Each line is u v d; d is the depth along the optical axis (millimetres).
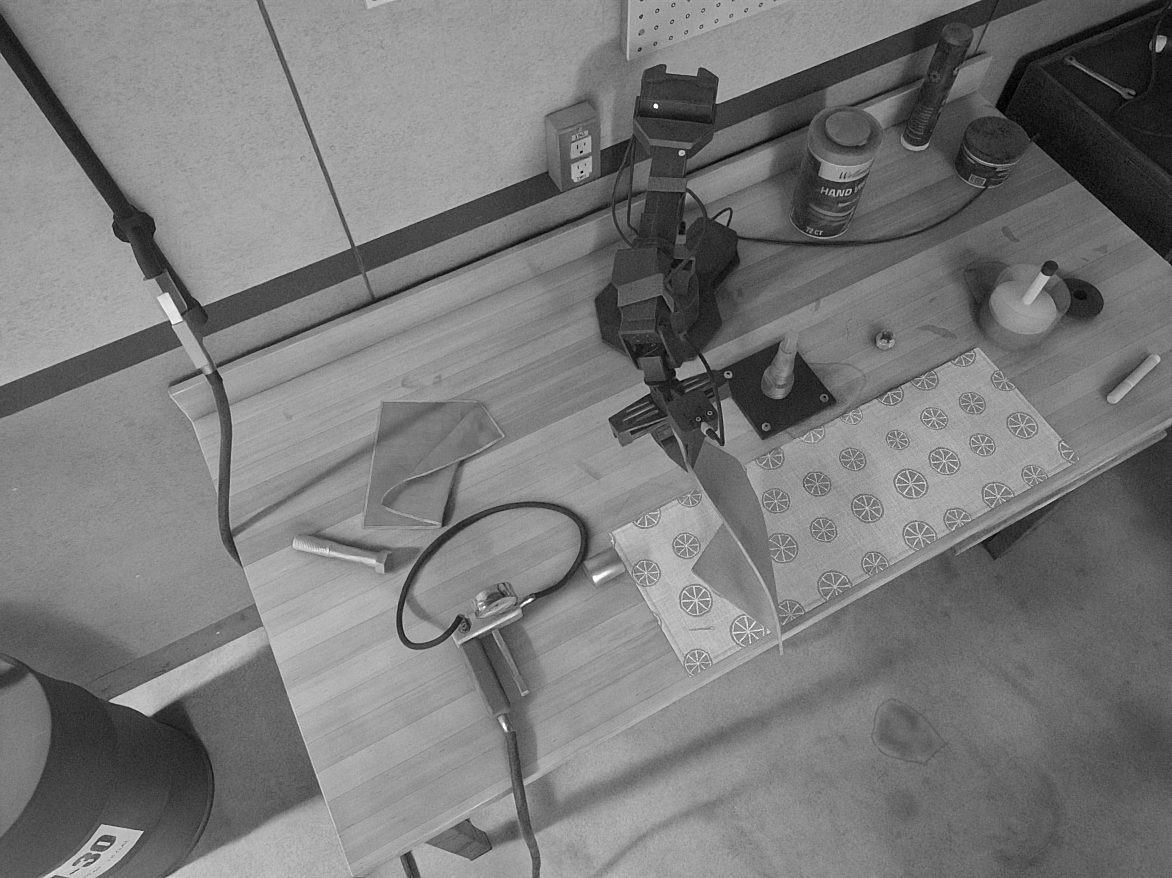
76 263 1076
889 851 1863
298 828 1903
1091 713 1996
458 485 1307
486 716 1142
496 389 1389
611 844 1878
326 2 967
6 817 1325
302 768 1964
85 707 1530
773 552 1244
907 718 1997
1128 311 1445
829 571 1230
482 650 1158
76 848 1500
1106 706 2003
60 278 1081
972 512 1271
